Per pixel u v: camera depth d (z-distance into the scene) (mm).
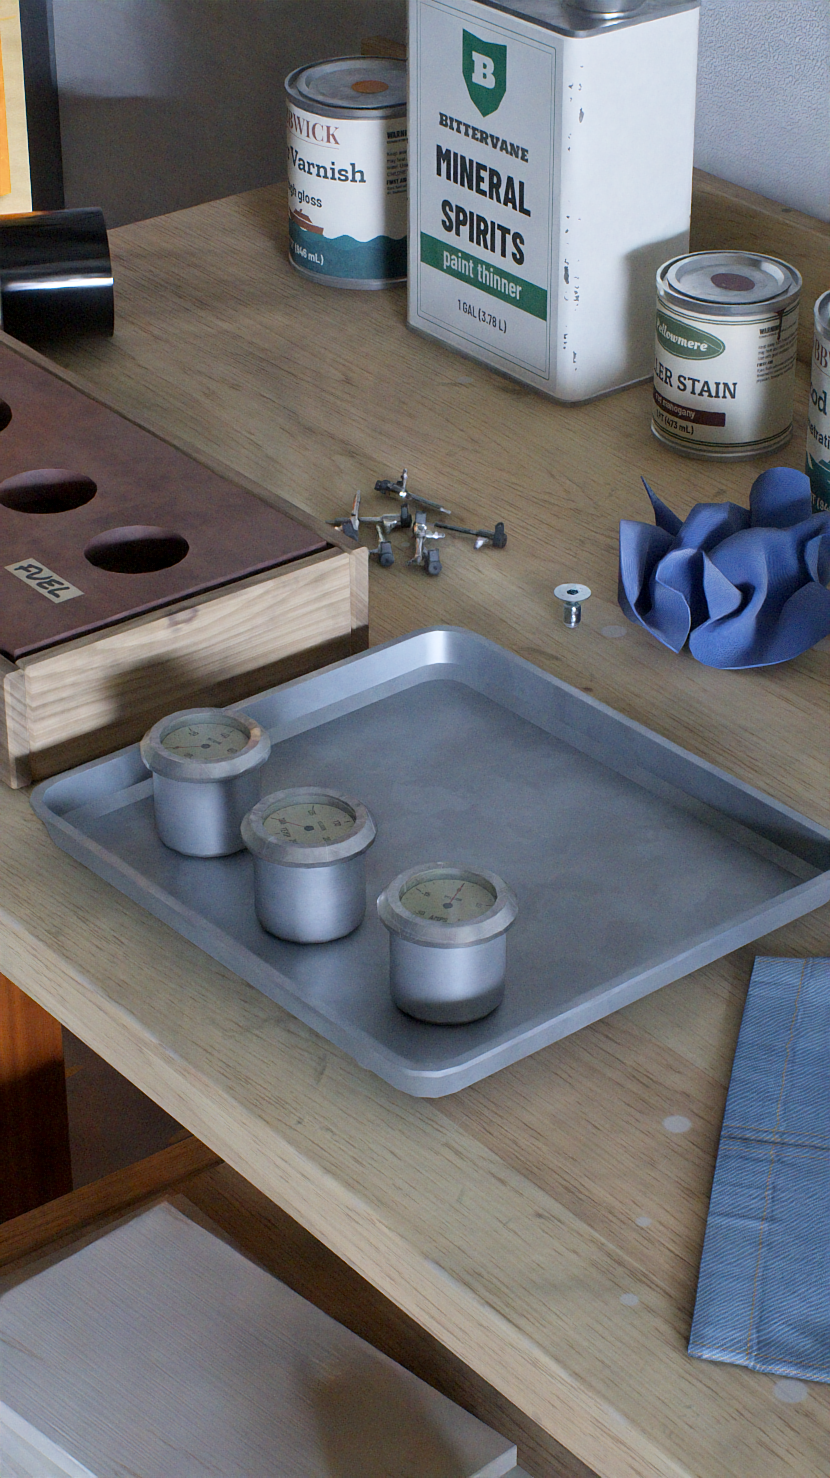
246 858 1597
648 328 2056
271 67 2517
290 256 2240
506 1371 1319
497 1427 2293
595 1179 1388
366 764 1672
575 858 1596
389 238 2188
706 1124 1420
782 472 1822
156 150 2685
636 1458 1261
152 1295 2331
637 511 1922
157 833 1608
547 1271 1337
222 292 2200
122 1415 2225
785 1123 1416
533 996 1497
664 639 1744
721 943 1513
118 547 1761
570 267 1998
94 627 1667
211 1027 1482
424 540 1875
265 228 2297
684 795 1638
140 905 1558
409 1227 1361
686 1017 1488
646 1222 1364
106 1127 2865
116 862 1553
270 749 1589
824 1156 1396
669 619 1761
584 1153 1403
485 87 2002
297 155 2183
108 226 2784
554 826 1621
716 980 1513
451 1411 2228
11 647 1643
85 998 1518
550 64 1946
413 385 2073
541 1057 1462
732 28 2094
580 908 1559
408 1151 1405
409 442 2002
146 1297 2329
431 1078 1420
